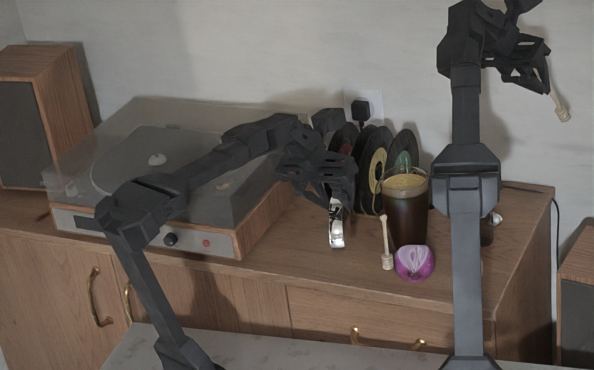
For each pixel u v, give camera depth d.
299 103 2.297
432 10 2.051
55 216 2.151
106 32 2.431
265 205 2.060
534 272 2.073
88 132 2.407
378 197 2.080
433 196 1.533
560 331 1.942
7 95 2.235
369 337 1.962
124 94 2.502
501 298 1.822
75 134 2.355
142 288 1.567
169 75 2.414
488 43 1.722
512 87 2.060
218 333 1.961
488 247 1.956
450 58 1.658
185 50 2.359
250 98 2.348
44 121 2.247
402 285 1.888
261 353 1.895
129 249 1.503
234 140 1.657
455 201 1.507
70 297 2.281
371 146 2.017
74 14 2.445
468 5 1.668
